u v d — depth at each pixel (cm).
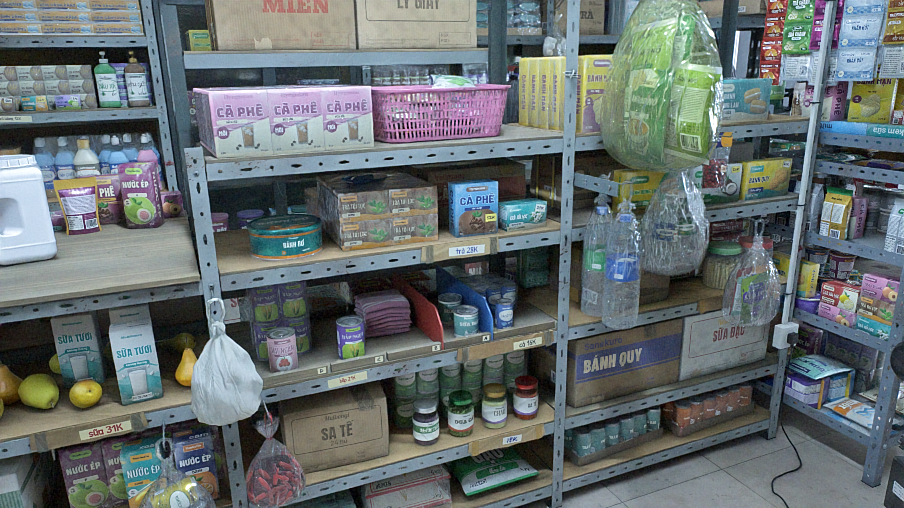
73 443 150.9
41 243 163.3
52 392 156.3
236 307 328.0
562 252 192.6
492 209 183.1
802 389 247.7
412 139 171.7
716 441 243.8
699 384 231.8
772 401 255.6
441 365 186.2
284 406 181.0
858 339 223.8
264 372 174.6
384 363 179.0
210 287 154.0
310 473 183.8
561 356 206.4
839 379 251.6
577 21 174.8
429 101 169.7
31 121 268.0
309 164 156.3
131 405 158.7
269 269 159.4
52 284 146.9
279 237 162.3
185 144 185.2
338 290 347.5
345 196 167.2
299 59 193.9
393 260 224.7
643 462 230.7
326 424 181.2
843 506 216.7
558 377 204.5
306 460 182.2
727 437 245.7
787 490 225.4
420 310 198.5
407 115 175.4
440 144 168.8
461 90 172.6
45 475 171.9
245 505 172.7
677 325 224.3
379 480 195.0
